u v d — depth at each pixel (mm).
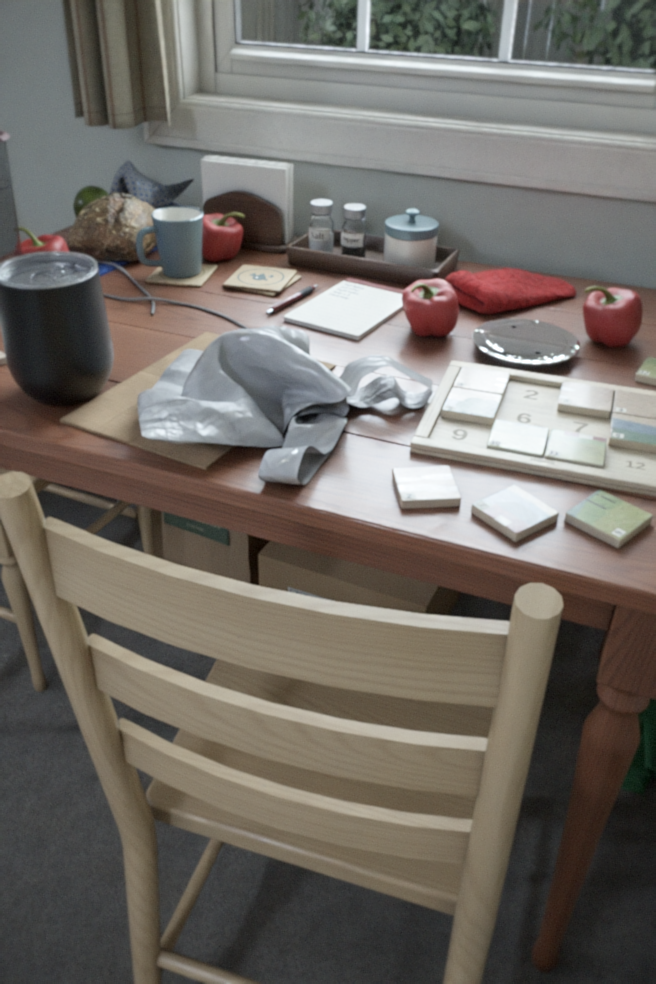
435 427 1016
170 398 949
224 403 957
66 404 1049
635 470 944
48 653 1750
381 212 1611
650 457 967
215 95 1662
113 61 1488
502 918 1304
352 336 1230
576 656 1763
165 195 1635
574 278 1447
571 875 1099
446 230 1581
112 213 1447
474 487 921
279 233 1515
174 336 1232
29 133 1819
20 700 1647
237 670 1108
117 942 1266
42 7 1662
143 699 714
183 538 1896
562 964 1248
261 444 965
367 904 1319
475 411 1027
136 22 1519
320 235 1470
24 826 1423
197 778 776
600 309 1187
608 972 1240
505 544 839
